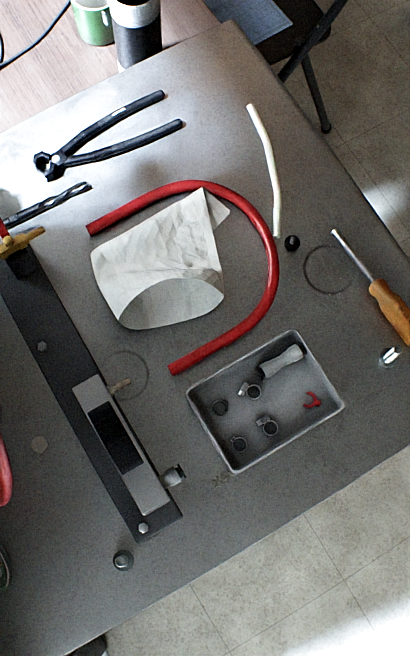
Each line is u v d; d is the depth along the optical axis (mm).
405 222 1913
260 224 922
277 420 869
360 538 1702
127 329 900
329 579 1677
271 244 914
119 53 1089
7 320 902
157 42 1068
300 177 955
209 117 977
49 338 888
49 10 1201
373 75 2032
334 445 864
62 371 877
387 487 1733
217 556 830
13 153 962
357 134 1980
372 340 898
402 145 1973
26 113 1147
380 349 895
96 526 838
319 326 902
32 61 1173
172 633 1643
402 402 878
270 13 1547
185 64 999
